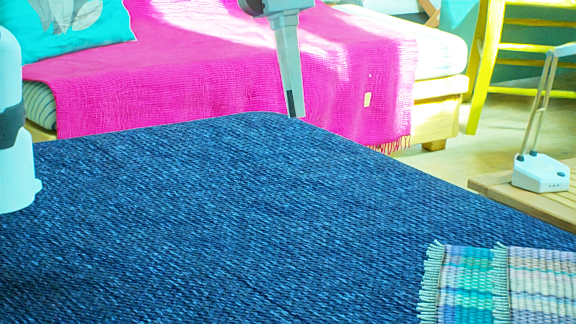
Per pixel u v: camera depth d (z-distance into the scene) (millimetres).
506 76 5200
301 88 1679
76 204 2020
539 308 1724
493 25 4606
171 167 2197
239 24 4361
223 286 1770
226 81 3885
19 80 1964
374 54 4181
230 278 1795
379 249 1916
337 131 4153
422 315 1703
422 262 1880
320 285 1789
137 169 2180
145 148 2281
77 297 1716
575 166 2923
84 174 2145
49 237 1896
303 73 4038
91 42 3942
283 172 2202
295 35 1671
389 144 4347
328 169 2228
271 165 2232
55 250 1853
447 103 4441
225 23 4364
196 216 2000
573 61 5386
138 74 3749
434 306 1745
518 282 1798
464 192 2167
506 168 4401
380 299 1757
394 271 1845
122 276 1784
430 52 4306
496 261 1875
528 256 1875
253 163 2237
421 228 2001
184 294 1741
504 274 1839
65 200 2034
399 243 1941
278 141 2353
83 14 3898
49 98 3615
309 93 4041
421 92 4324
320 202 2081
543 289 1781
